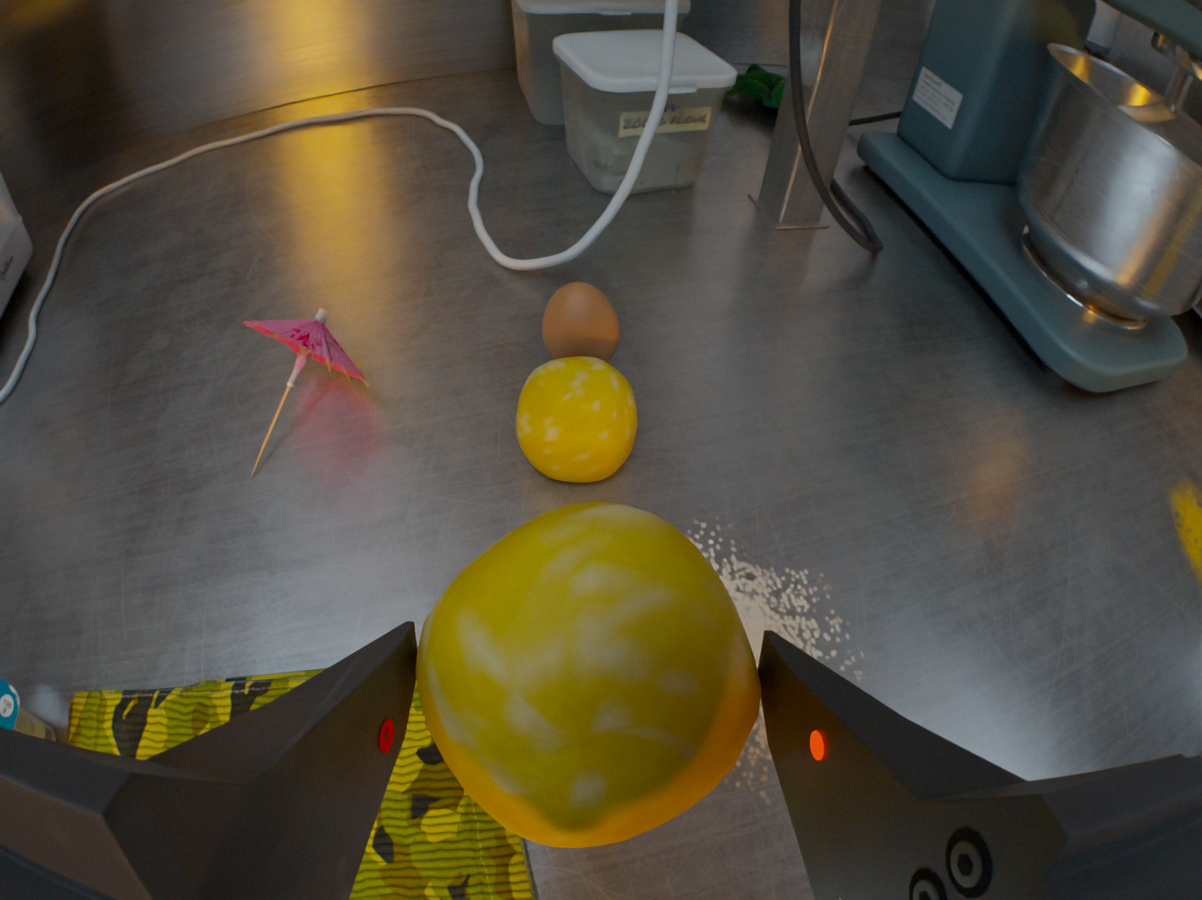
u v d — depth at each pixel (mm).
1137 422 410
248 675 274
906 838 68
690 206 506
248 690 263
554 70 667
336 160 533
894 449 374
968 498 357
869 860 76
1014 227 483
